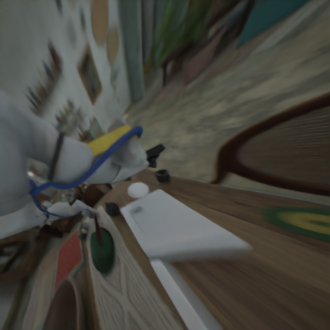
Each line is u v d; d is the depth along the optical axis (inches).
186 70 86.18
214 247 10.82
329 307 13.27
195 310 10.12
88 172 4.22
